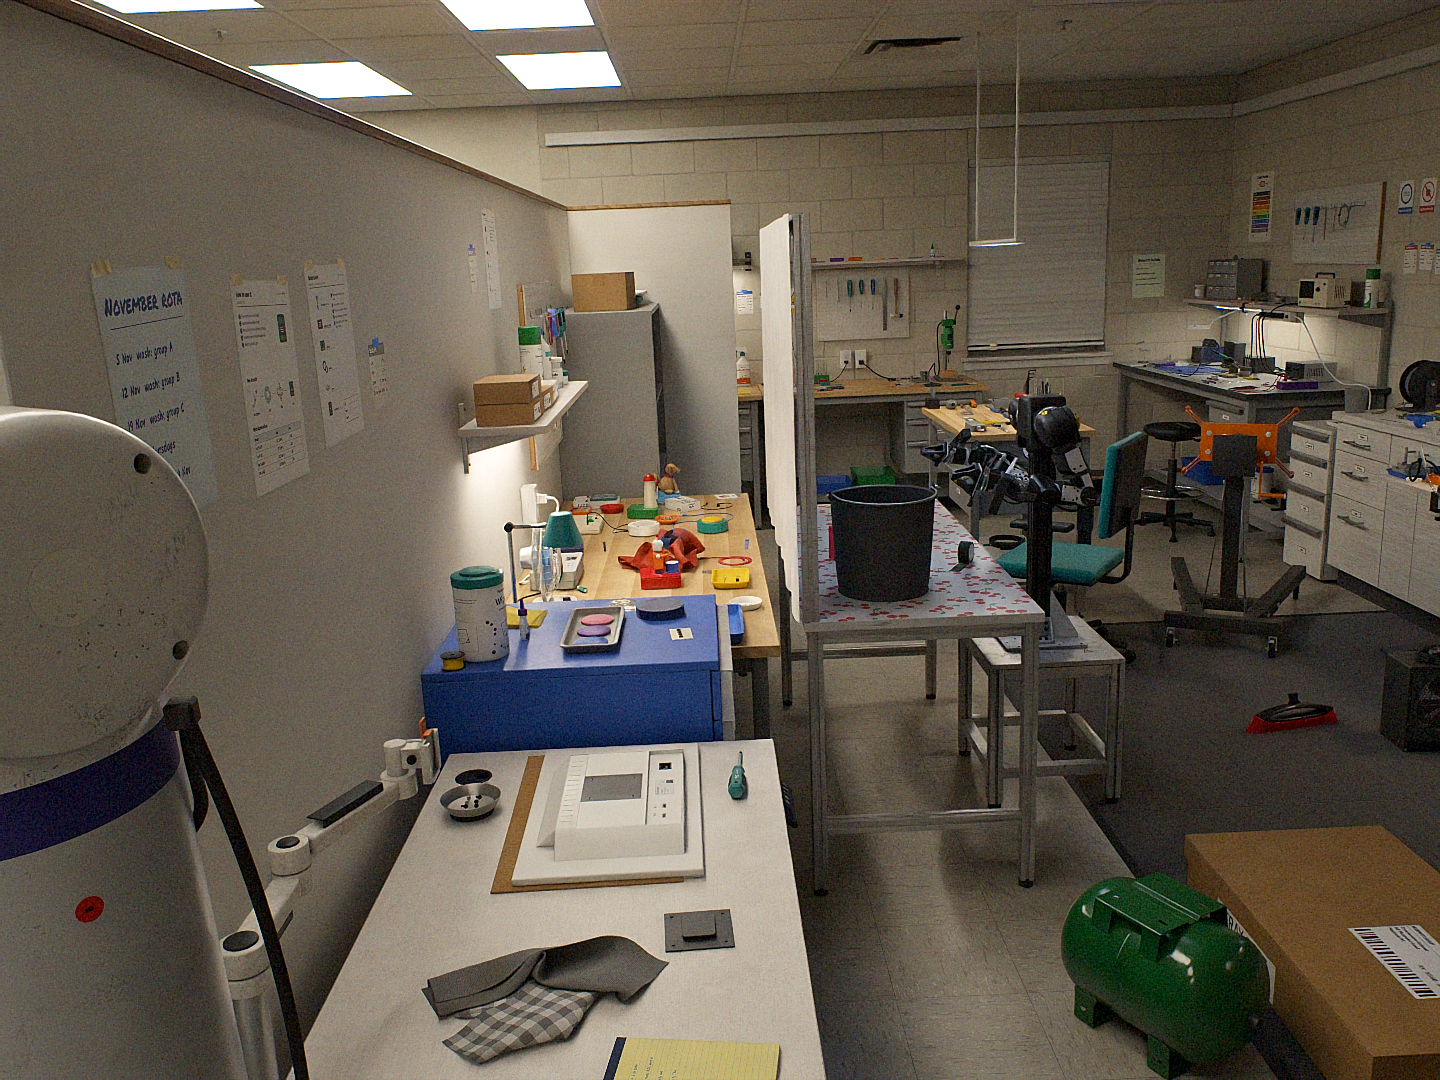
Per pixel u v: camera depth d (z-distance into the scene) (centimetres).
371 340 212.5
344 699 187.9
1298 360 698.9
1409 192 582.3
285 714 162.0
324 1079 142.5
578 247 544.6
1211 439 517.2
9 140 102.8
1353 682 454.5
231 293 149.8
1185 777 380.3
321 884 173.3
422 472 246.0
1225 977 234.8
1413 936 259.1
